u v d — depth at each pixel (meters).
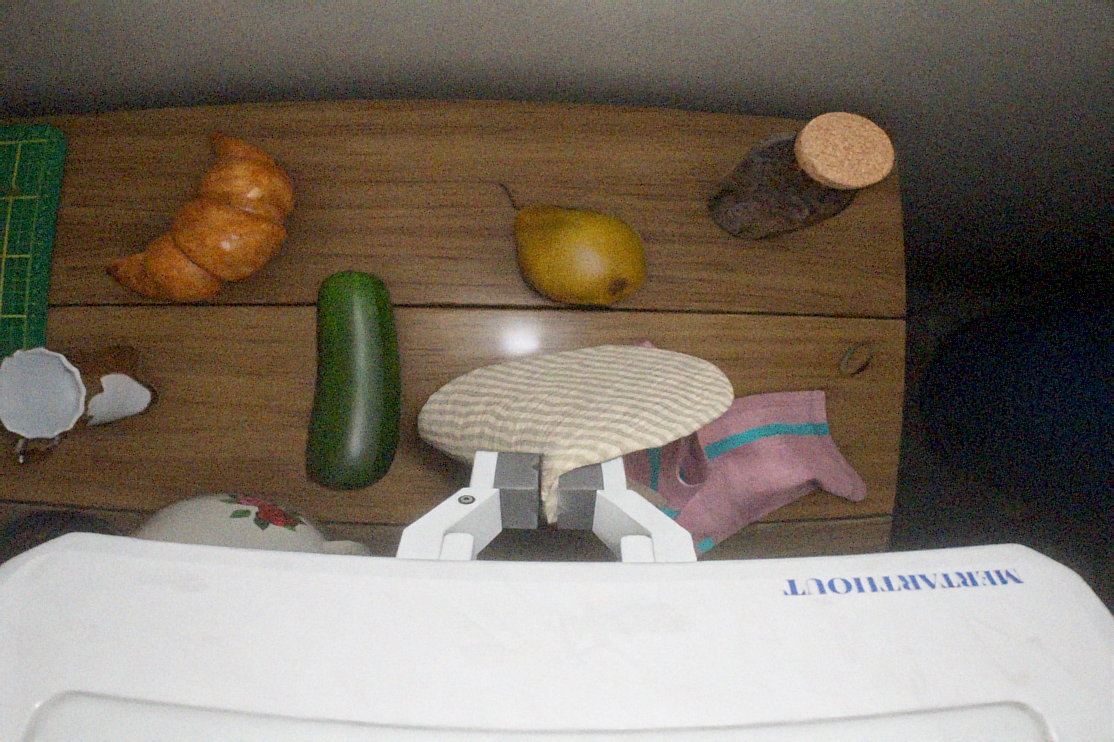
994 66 0.301
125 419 0.362
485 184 0.375
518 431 0.171
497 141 0.375
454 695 0.082
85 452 0.360
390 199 0.372
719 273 0.385
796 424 0.380
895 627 0.092
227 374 0.366
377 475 0.327
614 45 0.319
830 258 0.389
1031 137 0.402
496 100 0.406
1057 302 0.870
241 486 0.367
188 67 0.329
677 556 0.118
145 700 0.078
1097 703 0.076
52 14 0.255
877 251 0.392
